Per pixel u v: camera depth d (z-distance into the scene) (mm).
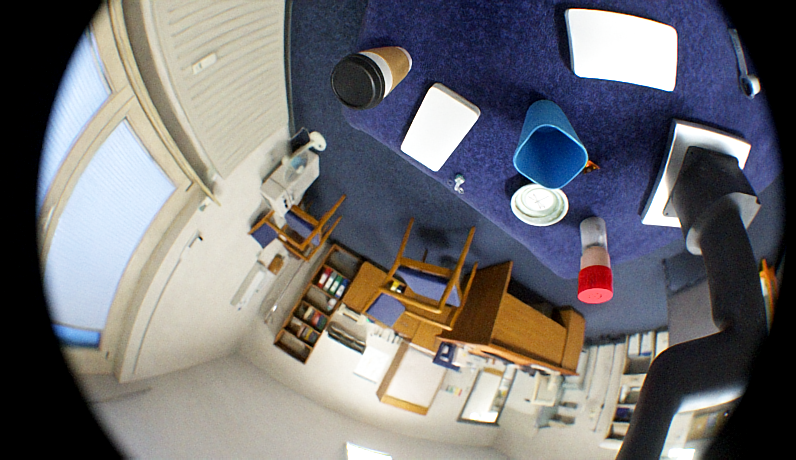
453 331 1741
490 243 1598
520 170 193
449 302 1627
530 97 209
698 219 89
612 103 153
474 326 1537
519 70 188
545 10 119
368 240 2672
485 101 242
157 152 496
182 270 876
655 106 115
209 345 1393
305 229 1837
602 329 1934
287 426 1329
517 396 3025
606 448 844
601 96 156
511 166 303
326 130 1383
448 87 249
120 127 225
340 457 1227
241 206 1361
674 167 127
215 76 513
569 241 352
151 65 223
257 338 2441
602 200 252
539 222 330
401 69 210
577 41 118
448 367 2039
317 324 2739
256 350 2349
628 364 1529
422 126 293
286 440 1082
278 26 624
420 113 277
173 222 772
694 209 95
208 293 1253
